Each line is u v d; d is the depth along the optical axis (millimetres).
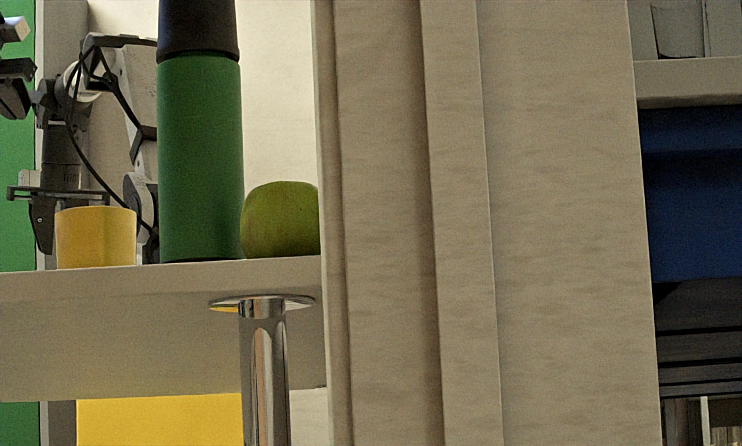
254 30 3767
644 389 720
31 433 3169
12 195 2092
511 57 751
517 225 737
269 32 3764
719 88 1284
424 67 740
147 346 1574
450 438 709
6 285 1185
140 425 2828
